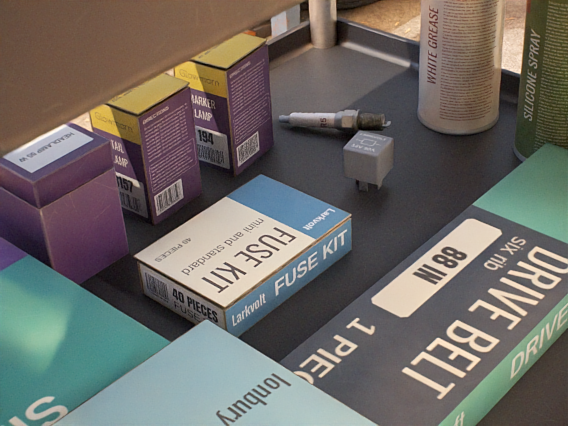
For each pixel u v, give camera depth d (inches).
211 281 24.65
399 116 33.03
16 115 6.76
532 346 22.91
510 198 26.74
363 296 23.79
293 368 21.94
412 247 27.31
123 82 7.41
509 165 30.34
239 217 26.79
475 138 31.69
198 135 30.57
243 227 26.41
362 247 27.42
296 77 35.58
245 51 29.27
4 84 6.59
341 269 26.69
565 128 29.08
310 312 25.35
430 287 23.94
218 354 18.79
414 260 24.80
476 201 26.71
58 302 22.54
